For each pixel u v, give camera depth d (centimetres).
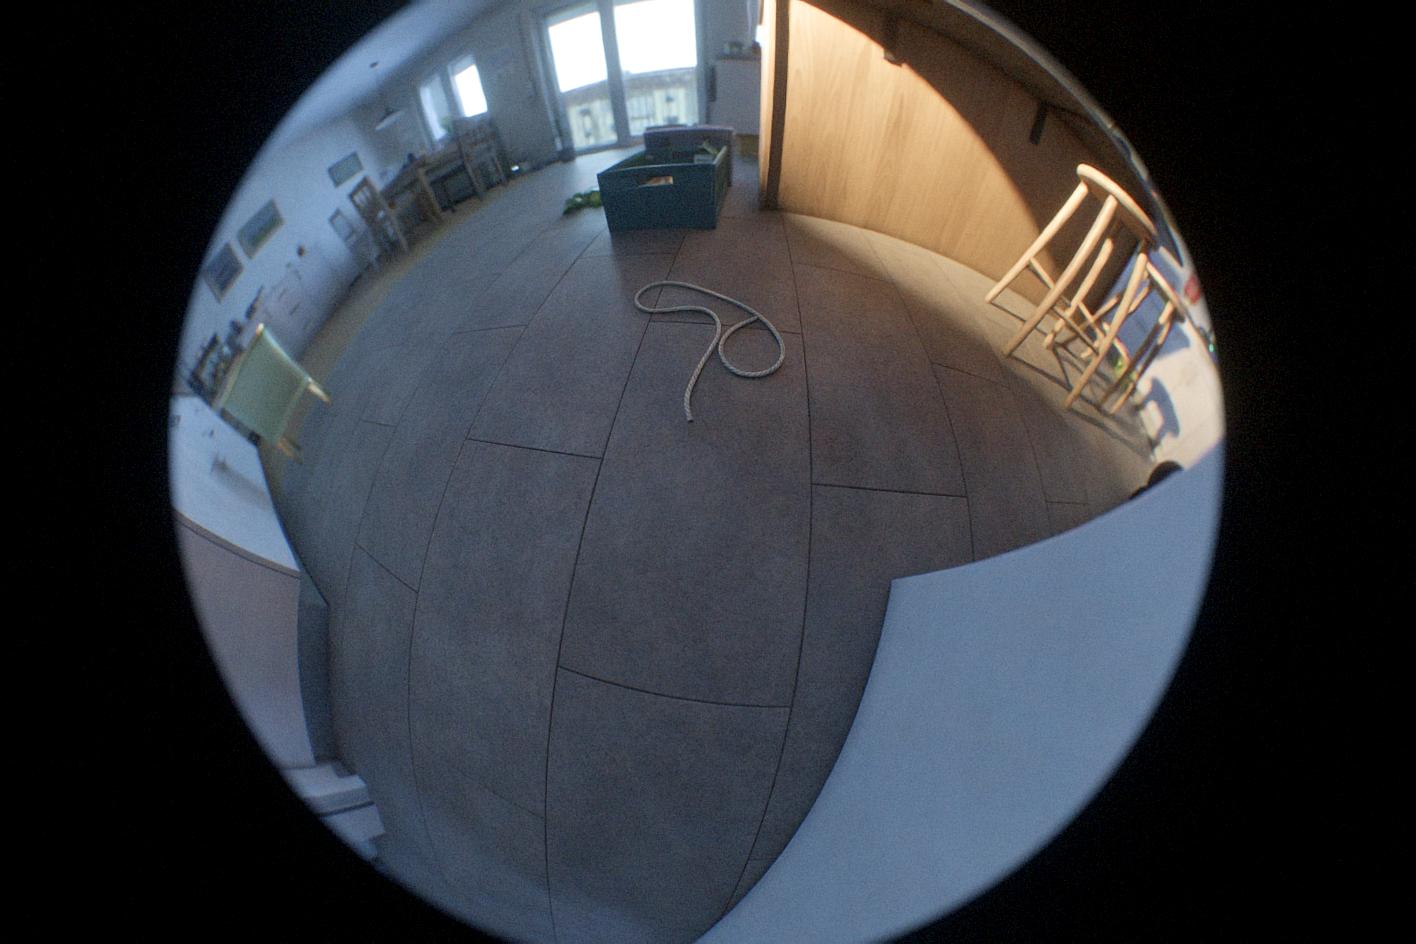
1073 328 30.9
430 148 143.5
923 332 54.4
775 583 34.1
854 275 64.1
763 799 19.8
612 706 27.2
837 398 46.1
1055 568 8.9
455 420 47.8
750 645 30.8
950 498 37.0
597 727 25.7
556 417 46.5
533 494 40.5
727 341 52.4
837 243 73.2
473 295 70.5
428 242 131.6
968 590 17.6
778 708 26.6
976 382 47.7
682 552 36.4
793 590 33.5
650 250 70.8
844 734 23.6
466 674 27.3
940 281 67.0
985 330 56.8
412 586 32.9
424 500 40.2
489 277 74.9
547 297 63.8
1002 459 39.1
